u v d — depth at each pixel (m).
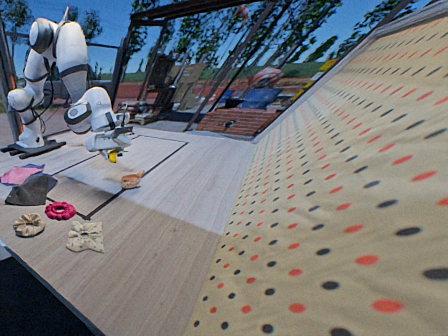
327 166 0.329
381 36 0.645
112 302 0.353
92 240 0.481
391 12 2.004
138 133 1.380
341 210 0.233
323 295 0.177
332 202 0.256
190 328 0.304
